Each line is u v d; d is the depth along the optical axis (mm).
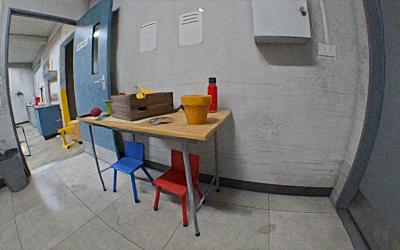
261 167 1056
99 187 1102
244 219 837
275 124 952
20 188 717
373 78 491
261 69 908
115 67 1422
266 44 853
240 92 1001
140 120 722
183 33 1051
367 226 411
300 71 807
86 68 1371
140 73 1297
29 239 376
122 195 1050
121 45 1326
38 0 764
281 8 635
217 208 965
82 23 1288
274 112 938
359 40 547
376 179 467
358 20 500
